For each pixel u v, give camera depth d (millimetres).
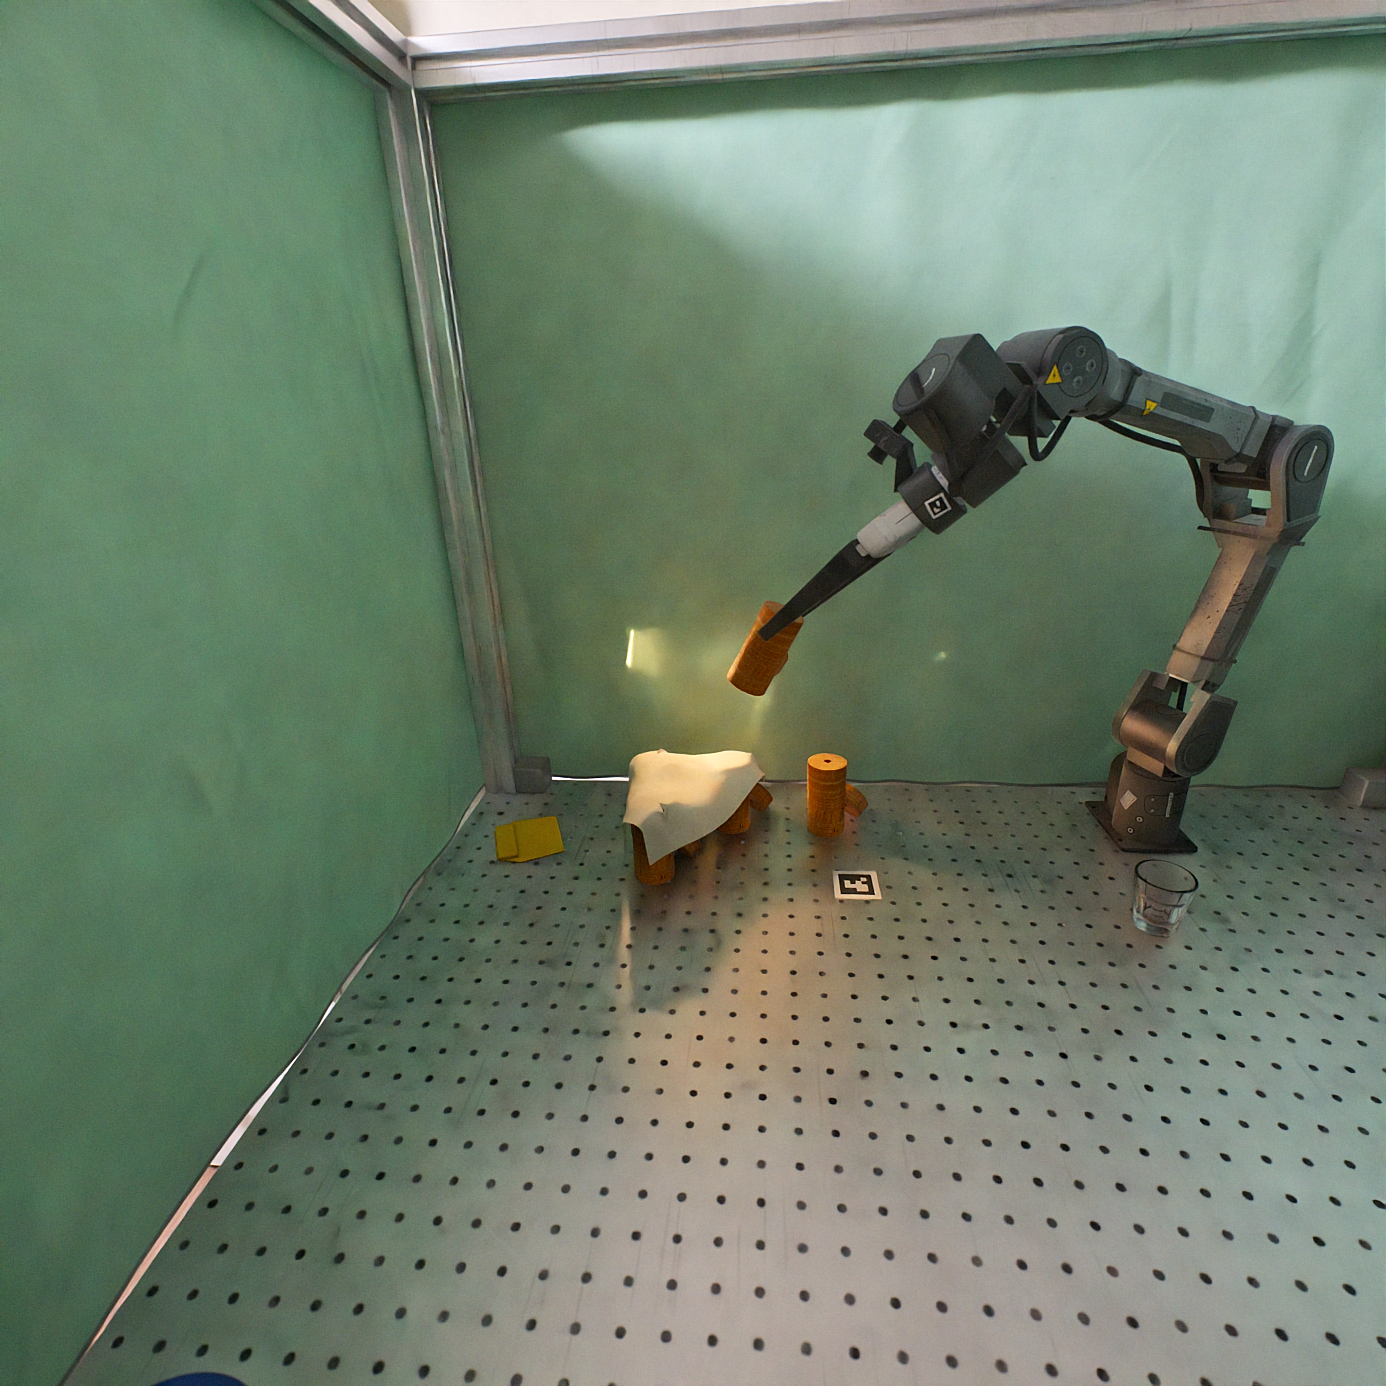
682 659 927
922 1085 546
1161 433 666
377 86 678
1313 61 656
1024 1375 385
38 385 382
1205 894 736
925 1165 490
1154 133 686
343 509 657
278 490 565
